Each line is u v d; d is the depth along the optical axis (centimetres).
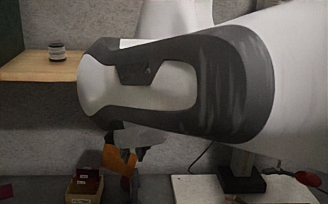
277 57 12.9
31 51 87.0
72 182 96.8
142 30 37.3
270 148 14.3
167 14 34.1
